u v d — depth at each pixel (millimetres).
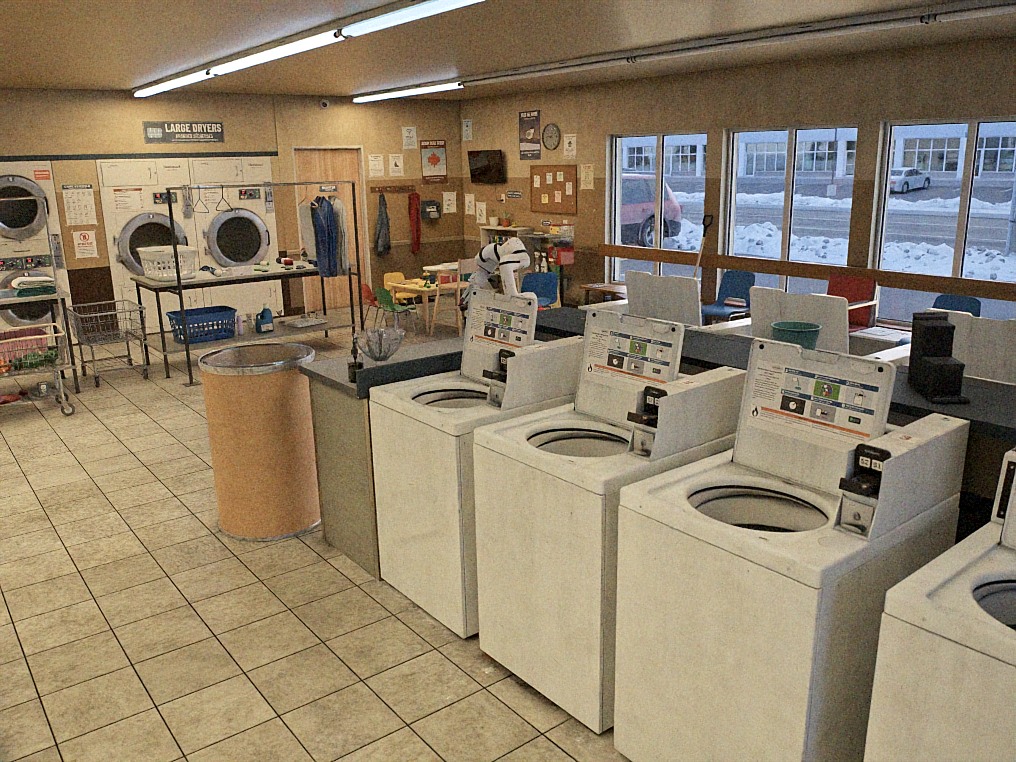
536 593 2784
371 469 3578
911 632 1731
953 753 1702
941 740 1719
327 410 3840
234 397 3956
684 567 2204
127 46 5665
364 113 10472
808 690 1947
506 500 2825
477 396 3618
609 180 9426
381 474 3514
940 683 1699
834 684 2024
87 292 8880
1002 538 1960
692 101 8244
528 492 2717
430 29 5308
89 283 8875
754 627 2045
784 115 7466
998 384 2664
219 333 8098
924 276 6670
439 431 3070
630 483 2506
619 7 4661
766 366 2459
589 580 2548
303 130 10021
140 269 9129
